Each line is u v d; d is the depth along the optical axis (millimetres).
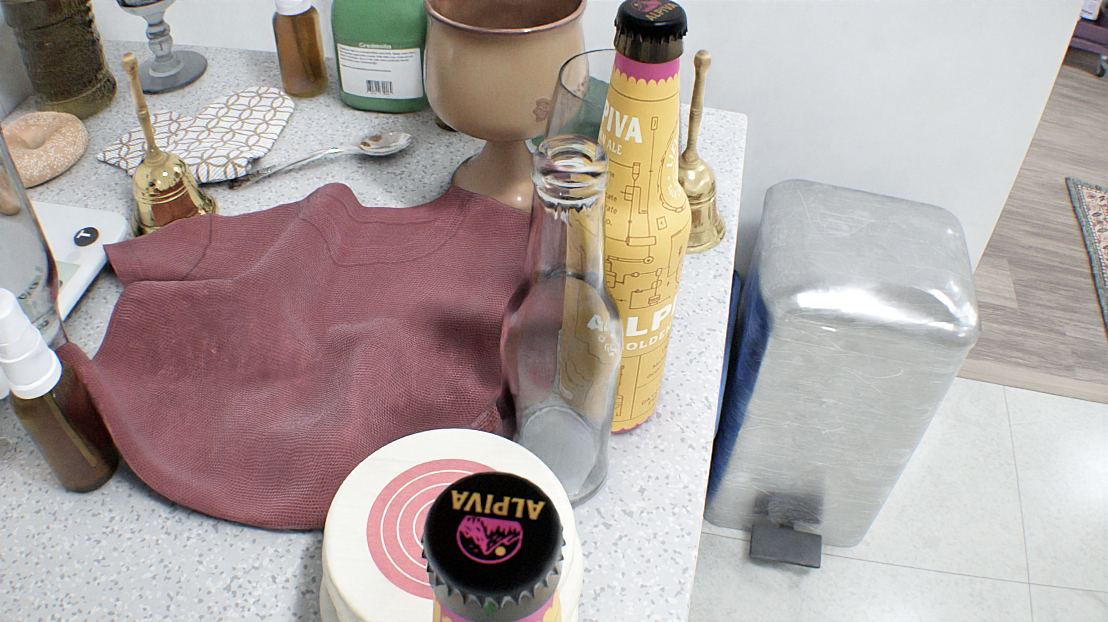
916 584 1361
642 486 433
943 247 1119
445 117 510
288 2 624
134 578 381
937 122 1192
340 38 624
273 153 626
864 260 1093
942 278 1074
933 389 1106
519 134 506
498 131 502
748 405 1213
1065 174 2254
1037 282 1915
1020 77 1105
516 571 152
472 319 500
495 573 151
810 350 1107
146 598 374
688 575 398
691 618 1322
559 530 160
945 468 1533
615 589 392
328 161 619
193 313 477
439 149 633
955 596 1343
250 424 435
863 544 1419
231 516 399
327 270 528
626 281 374
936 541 1421
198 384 465
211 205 571
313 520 395
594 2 1192
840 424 1193
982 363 1718
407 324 501
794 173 1315
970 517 1455
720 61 1213
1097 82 2696
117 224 538
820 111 1230
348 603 314
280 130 642
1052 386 1674
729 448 1295
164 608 371
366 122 657
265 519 398
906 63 1141
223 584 383
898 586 1360
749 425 1239
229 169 585
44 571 378
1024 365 1723
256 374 468
